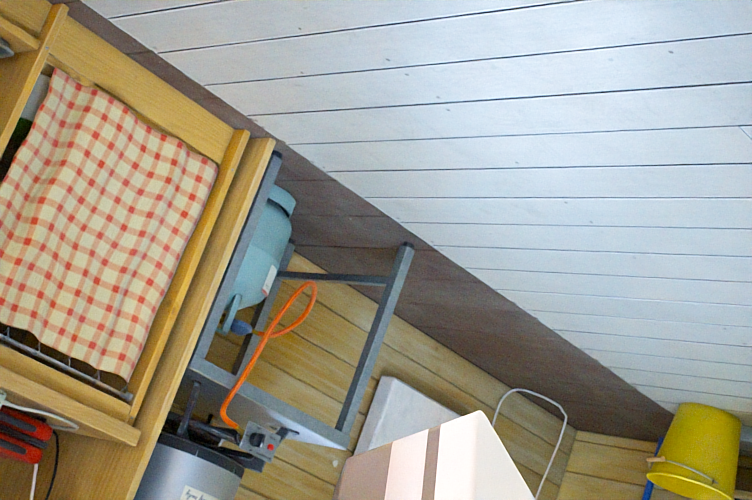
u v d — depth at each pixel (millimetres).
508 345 4328
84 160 3022
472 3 2364
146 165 3152
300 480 4189
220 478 3417
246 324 3618
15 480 3369
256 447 3383
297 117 3131
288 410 3418
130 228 3126
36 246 2950
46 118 2979
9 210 2917
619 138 2662
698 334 3597
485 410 4743
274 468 4119
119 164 3106
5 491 3376
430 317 4336
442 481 100
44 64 3024
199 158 3257
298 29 2697
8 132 2899
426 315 4330
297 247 4111
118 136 3079
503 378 4748
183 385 3475
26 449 3107
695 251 3069
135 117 3123
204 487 3386
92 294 3072
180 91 3231
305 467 4201
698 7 2136
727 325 3459
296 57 2824
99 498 3120
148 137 3153
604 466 4936
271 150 3313
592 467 4967
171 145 3195
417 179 3239
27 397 2902
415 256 3798
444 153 3033
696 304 3388
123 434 3062
